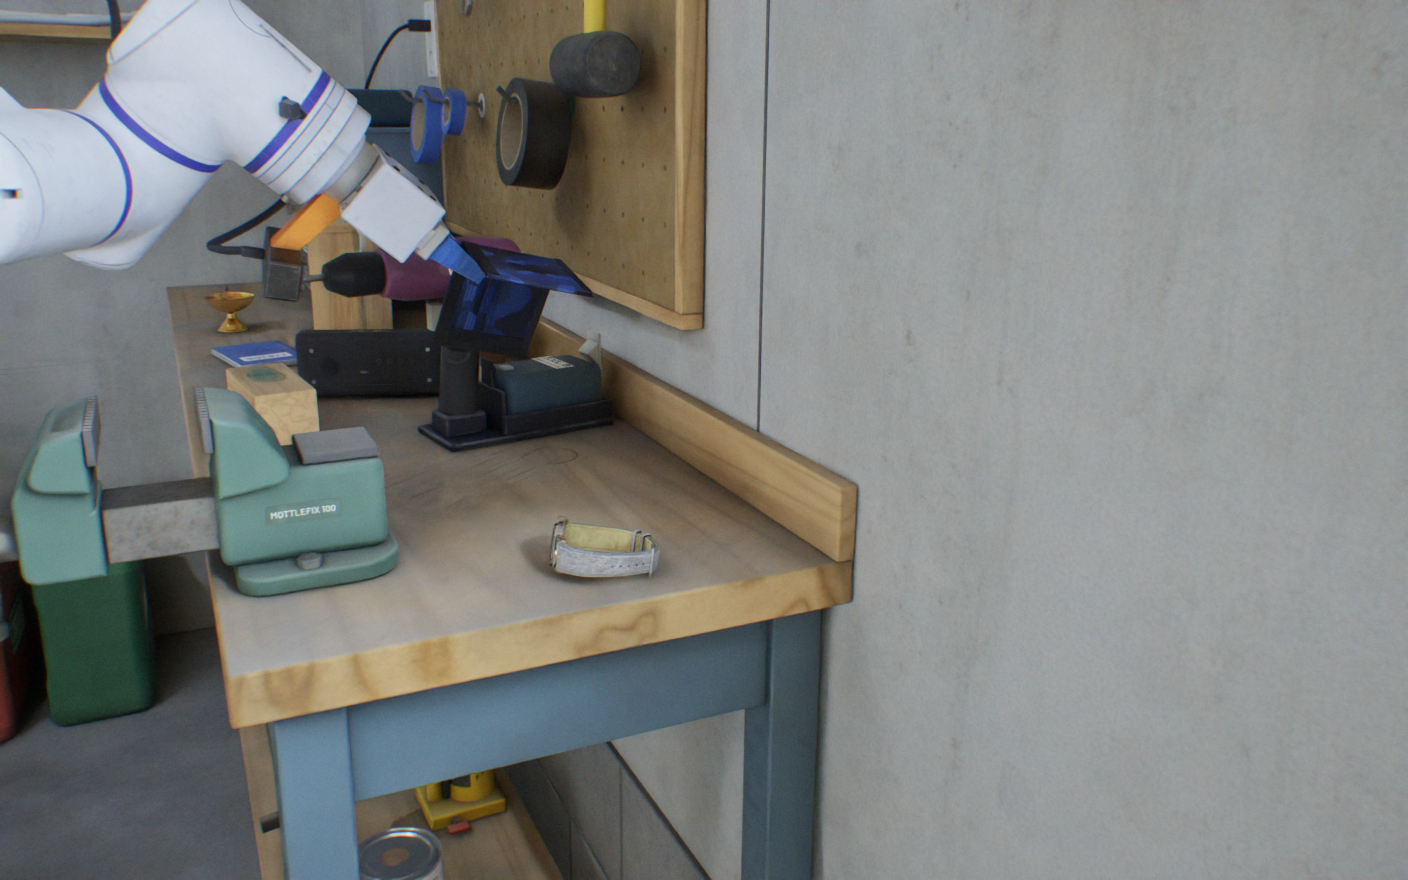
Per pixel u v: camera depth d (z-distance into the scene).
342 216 0.899
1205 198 0.541
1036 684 0.688
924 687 0.796
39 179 0.731
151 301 2.414
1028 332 0.661
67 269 2.335
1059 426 0.646
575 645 0.772
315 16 2.415
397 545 0.846
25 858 1.837
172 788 2.019
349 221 0.902
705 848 1.191
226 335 1.652
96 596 2.170
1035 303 0.654
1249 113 0.515
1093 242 0.608
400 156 1.790
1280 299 0.511
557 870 1.502
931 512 0.766
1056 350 0.642
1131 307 0.589
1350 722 0.503
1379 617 0.485
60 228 0.763
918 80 0.730
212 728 2.210
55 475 0.721
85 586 2.158
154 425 2.476
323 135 0.875
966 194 0.699
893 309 0.781
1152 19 0.559
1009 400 0.683
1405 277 0.460
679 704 0.861
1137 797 0.622
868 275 0.804
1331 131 0.481
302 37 2.414
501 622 0.750
